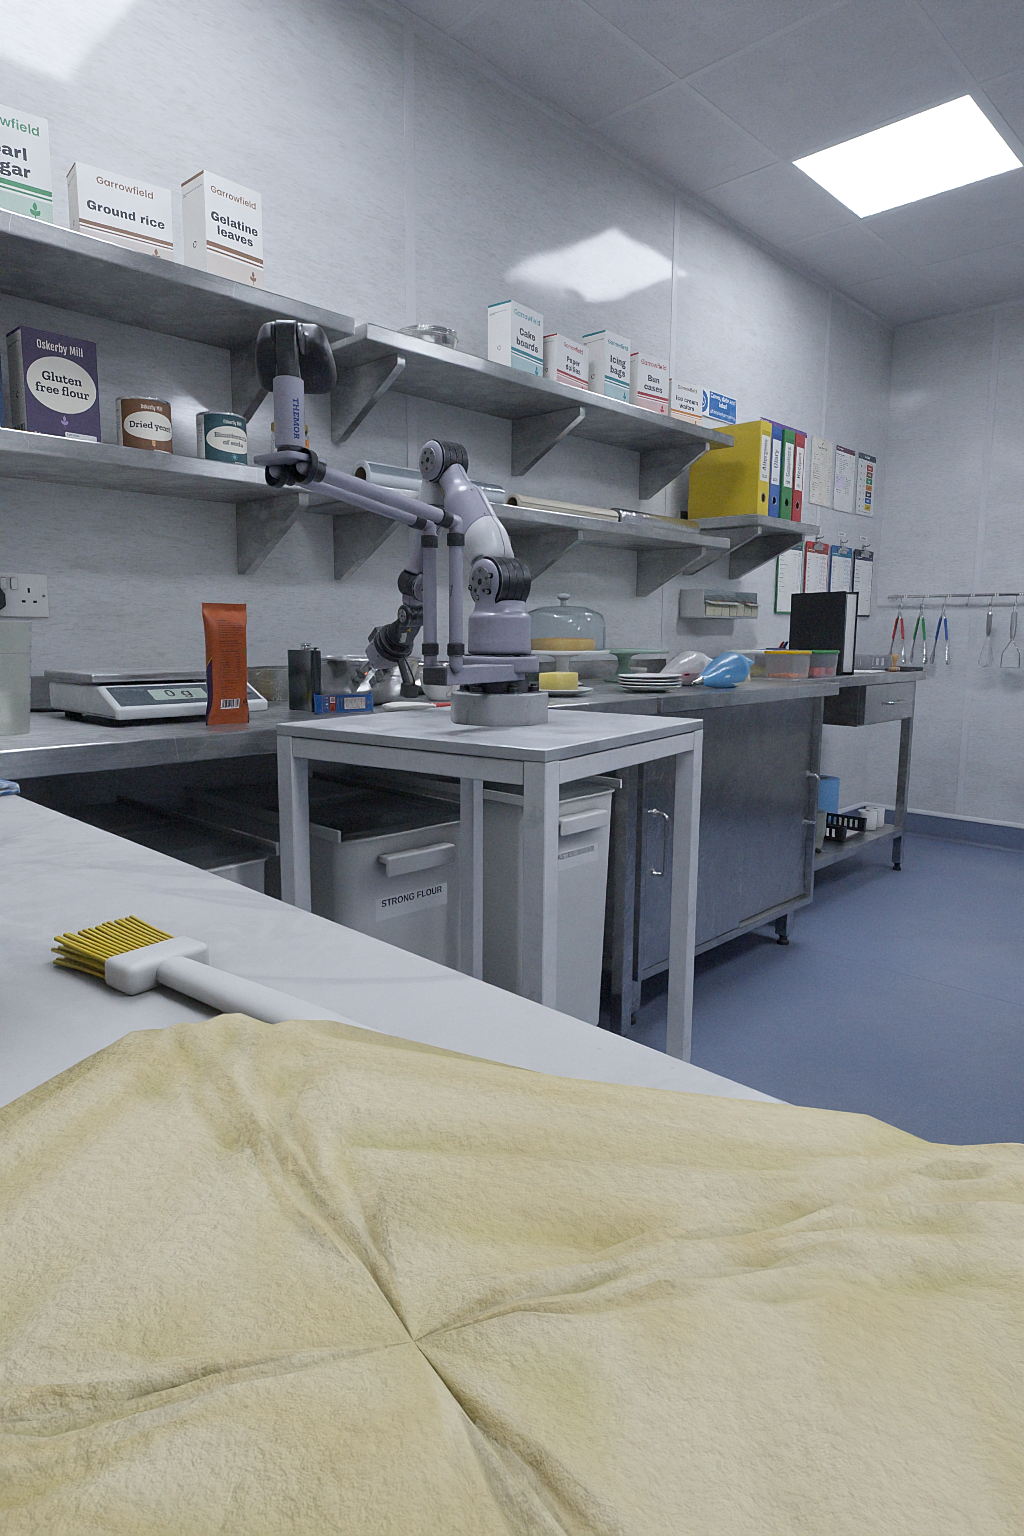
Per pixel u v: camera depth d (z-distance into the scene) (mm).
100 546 1867
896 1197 185
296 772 1294
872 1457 126
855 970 2818
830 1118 214
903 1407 135
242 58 1975
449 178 2418
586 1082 234
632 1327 149
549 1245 173
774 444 3165
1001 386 4223
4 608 1740
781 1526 117
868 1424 131
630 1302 156
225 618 1431
